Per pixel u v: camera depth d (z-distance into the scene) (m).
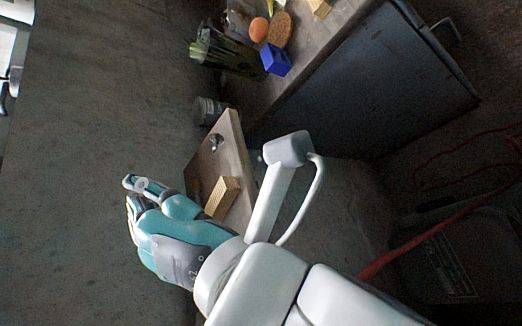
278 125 0.613
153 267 0.136
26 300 0.309
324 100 0.565
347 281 0.069
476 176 0.893
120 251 0.394
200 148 0.455
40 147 0.396
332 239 0.731
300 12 0.447
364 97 0.603
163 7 0.776
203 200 0.433
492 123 0.863
